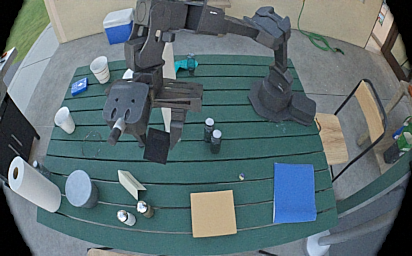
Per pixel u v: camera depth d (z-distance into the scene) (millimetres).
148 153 316
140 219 544
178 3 227
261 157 672
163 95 265
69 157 644
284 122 743
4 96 874
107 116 184
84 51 2174
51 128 1543
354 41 2515
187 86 290
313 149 680
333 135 1045
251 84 842
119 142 682
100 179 605
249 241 516
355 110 1749
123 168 631
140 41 233
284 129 726
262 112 753
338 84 1946
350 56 2325
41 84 1885
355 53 2406
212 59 920
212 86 829
